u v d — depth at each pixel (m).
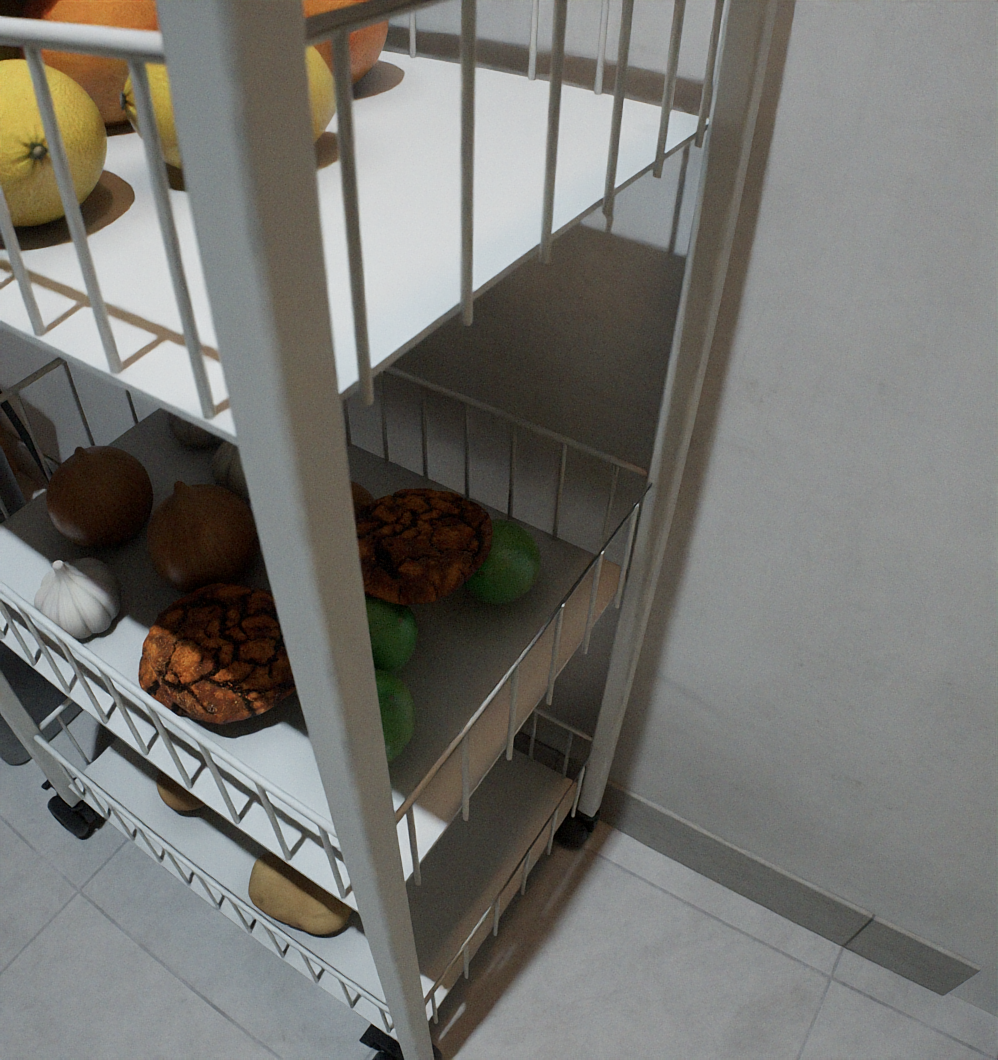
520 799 0.775
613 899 0.801
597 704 0.746
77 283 0.248
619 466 0.518
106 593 0.513
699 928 0.780
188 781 0.447
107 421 0.953
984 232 0.351
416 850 0.392
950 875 0.623
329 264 0.255
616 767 0.792
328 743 0.257
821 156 0.373
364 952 0.670
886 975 0.740
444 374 0.603
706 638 0.618
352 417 0.691
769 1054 0.692
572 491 0.604
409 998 0.460
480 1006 0.726
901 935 0.698
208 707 0.454
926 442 0.430
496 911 0.644
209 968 0.739
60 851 0.811
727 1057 0.692
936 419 0.419
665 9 0.369
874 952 0.738
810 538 0.512
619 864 0.828
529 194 0.294
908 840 0.626
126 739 0.471
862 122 0.353
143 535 0.587
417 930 0.685
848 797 0.635
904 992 0.727
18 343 0.972
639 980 0.744
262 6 0.116
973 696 0.509
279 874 0.663
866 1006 0.720
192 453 0.650
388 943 0.381
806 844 0.703
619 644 0.613
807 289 0.419
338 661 0.224
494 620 0.542
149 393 0.208
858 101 0.348
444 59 0.449
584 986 0.740
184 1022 0.701
